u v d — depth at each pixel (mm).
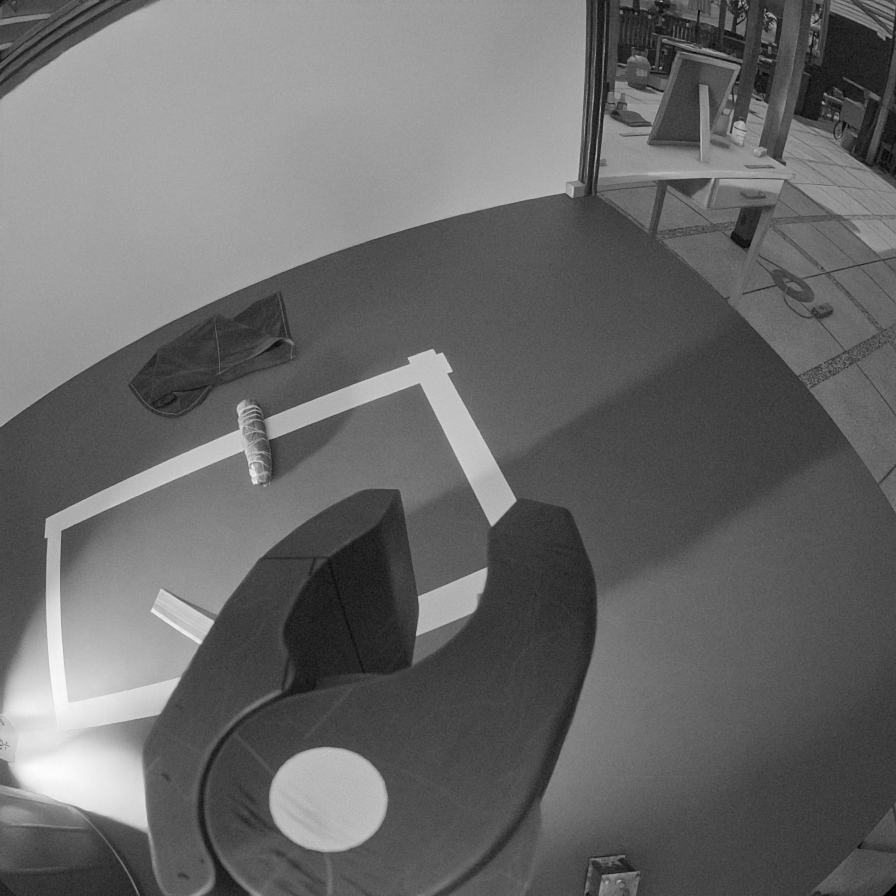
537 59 540
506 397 520
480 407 515
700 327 564
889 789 192
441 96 558
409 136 601
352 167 610
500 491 456
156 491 488
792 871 183
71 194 414
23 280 456
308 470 488
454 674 70
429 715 63
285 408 540
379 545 120
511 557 100
